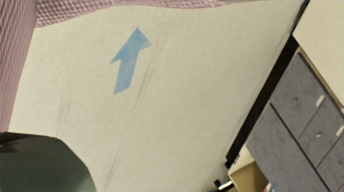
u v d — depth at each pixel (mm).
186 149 4520
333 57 3614
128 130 3749
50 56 2737
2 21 135
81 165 80
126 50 3043
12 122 2978
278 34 3860
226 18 3343
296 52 3876
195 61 3533
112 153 3878
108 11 2717
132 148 3985
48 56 2729
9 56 138
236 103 4361
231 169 5002
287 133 4208
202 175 5184
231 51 3685
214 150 4866
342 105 3730
